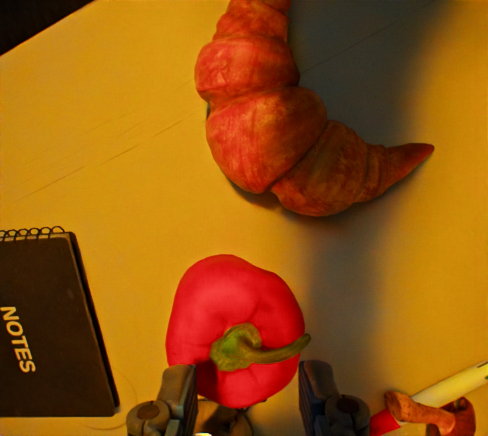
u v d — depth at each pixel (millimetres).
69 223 270
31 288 277
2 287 279
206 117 238
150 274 276
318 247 256
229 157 194
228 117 190
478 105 219
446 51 212
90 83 239
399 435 296
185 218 260
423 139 228
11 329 290
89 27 229
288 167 194
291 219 252
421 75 217
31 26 944
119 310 288
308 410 146
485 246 243
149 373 304
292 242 257
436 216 241
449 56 213
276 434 308
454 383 264
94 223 268
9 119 252
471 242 243
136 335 294
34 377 302
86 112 245
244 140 187
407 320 265
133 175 254
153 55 230
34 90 244
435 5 206
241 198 251
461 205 237
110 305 288
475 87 216
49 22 937
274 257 261
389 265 254
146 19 224
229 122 190
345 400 138
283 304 208
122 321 291
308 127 186
